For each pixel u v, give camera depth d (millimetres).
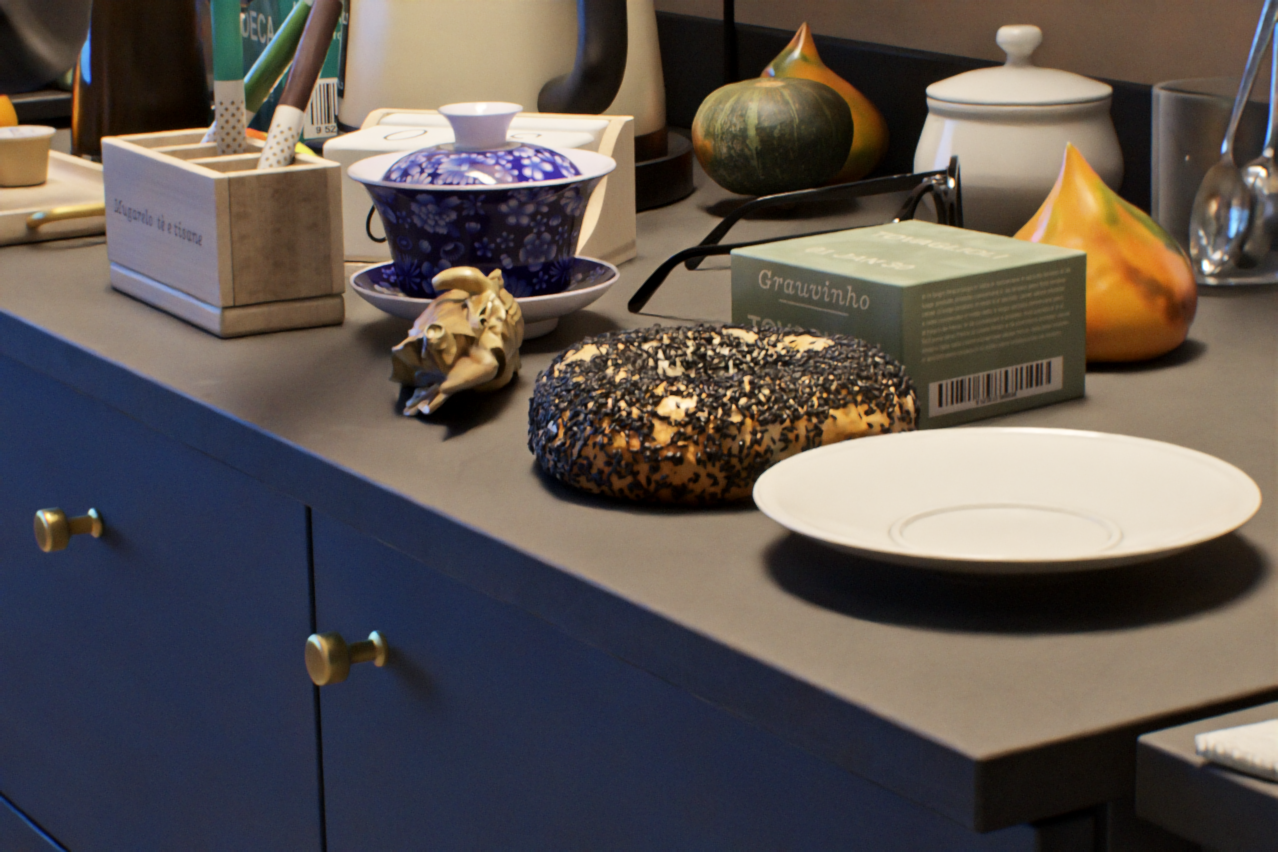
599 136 1274
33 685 1321
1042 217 1085
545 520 896
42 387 1259
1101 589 817
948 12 1488
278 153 1180
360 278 1165
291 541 1061
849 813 782
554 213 1122
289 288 1163
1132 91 1353
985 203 1269
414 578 982
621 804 885
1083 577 825
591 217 1261
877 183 1262
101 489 1215
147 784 1217
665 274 1173
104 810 1265
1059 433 907
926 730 711
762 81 1409
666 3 1708
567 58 1392
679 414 900
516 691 931
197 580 1141
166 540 1162
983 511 873
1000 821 700
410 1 1392
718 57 1638
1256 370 1071
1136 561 788
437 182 1116
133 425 1176
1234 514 818
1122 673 748
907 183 1260
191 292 1176
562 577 850
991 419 1007
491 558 885
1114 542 833
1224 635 776
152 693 1198
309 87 1191
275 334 1162
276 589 1078
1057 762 705
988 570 785
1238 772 678
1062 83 1274
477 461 966
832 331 1004
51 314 1209
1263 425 992
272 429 1013
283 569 1071
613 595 827
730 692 782
